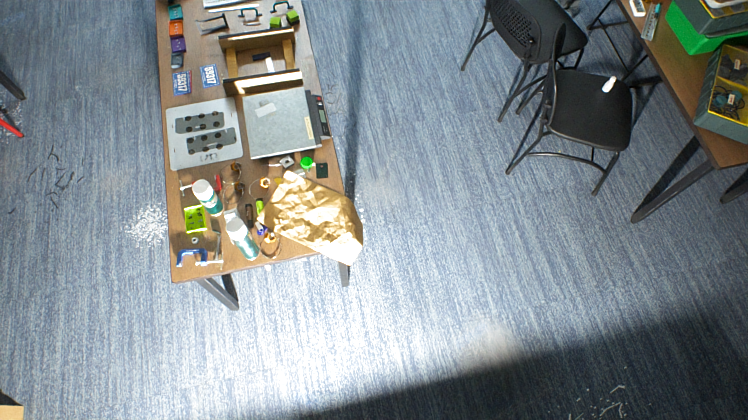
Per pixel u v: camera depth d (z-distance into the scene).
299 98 1.987
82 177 2.685
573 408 2.247
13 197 2.626
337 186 1.874
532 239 2.593
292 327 2.371
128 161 2.734
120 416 2.189
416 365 2.310
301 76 2.026
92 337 2.330
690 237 2.619
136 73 2.992
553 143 2.849
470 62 3.089
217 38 2.064
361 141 2.825
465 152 2.810
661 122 2.929
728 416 2.247
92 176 2.690
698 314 2.444
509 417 2.224
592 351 2.356
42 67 2.995
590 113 2.392
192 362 2.293
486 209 2.661
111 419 2.183
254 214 1.817
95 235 2.546
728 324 2.426
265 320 2.382
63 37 3.098
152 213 2.605
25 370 2.261
